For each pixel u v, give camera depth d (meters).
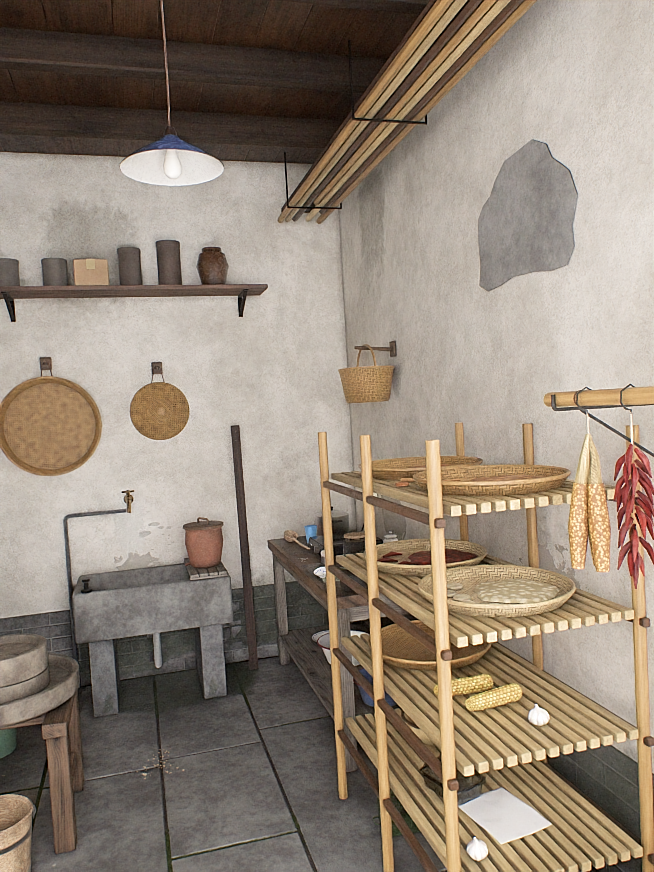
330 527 2.582
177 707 3.541
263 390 4.126
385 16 2.625
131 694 3.738
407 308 3.298
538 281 2.245
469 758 1.716
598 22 1.889
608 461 1.974
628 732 1.790
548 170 2.144
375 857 2.281
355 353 4.095
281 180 4.117
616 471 1.423
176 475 4.003
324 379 4.225
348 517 3.984
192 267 3.993
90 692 3.802
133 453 3.935
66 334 3.820
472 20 1.981
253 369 4.106
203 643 3.612
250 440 4.114
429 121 2.932
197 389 4.021
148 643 3.988
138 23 2.574
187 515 4.027
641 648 1.793
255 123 3.437
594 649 2.095
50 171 3.774
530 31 2.193
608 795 2.074
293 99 3.282
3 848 2.143
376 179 3.573
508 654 2.364
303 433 4.200
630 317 1.848
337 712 2.611
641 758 1.813
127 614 3.470
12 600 3.786
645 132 1.750
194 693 3.706
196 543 3.671
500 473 2.134
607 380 1.954
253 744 3.100
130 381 3.919
